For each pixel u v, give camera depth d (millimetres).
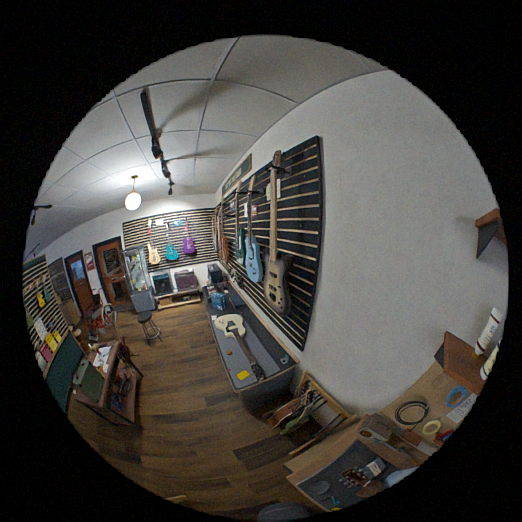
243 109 503
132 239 2444
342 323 670
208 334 2438
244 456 583
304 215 759
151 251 2749
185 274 3188
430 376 182
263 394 1061
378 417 325
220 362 1860
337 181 520
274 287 980
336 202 568
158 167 1101
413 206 261
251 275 1341
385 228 395
